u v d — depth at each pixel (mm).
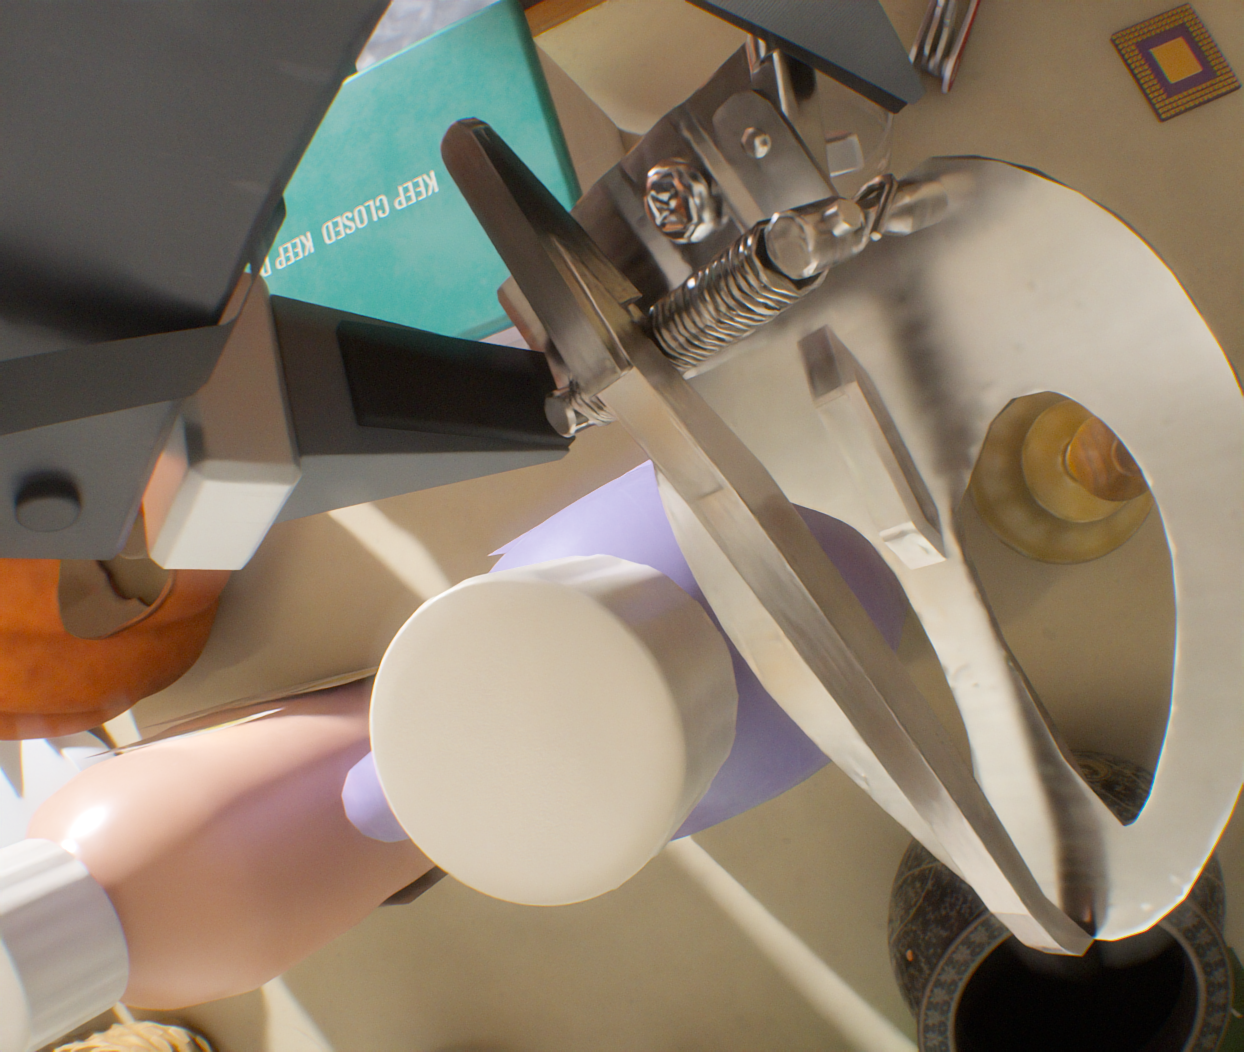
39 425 62
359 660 480
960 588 95
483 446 114
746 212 94
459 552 460
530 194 83
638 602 171
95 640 385
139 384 66
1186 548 73
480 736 164
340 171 336
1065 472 322
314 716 356
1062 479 325
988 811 93
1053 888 101
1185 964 268
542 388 122
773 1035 430
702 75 411
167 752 299
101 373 61
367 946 493
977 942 269
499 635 162
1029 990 374
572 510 227
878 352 90
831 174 99
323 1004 506
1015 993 374
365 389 104
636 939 447
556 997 462
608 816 158
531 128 314
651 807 156
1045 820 98
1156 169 357
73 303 59
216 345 68
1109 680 378
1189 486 71
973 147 380
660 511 214
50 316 59
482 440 114
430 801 168
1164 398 70
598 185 104
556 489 444
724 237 97
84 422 70
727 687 188
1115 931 96
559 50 429
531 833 162
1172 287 65
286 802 303
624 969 450
